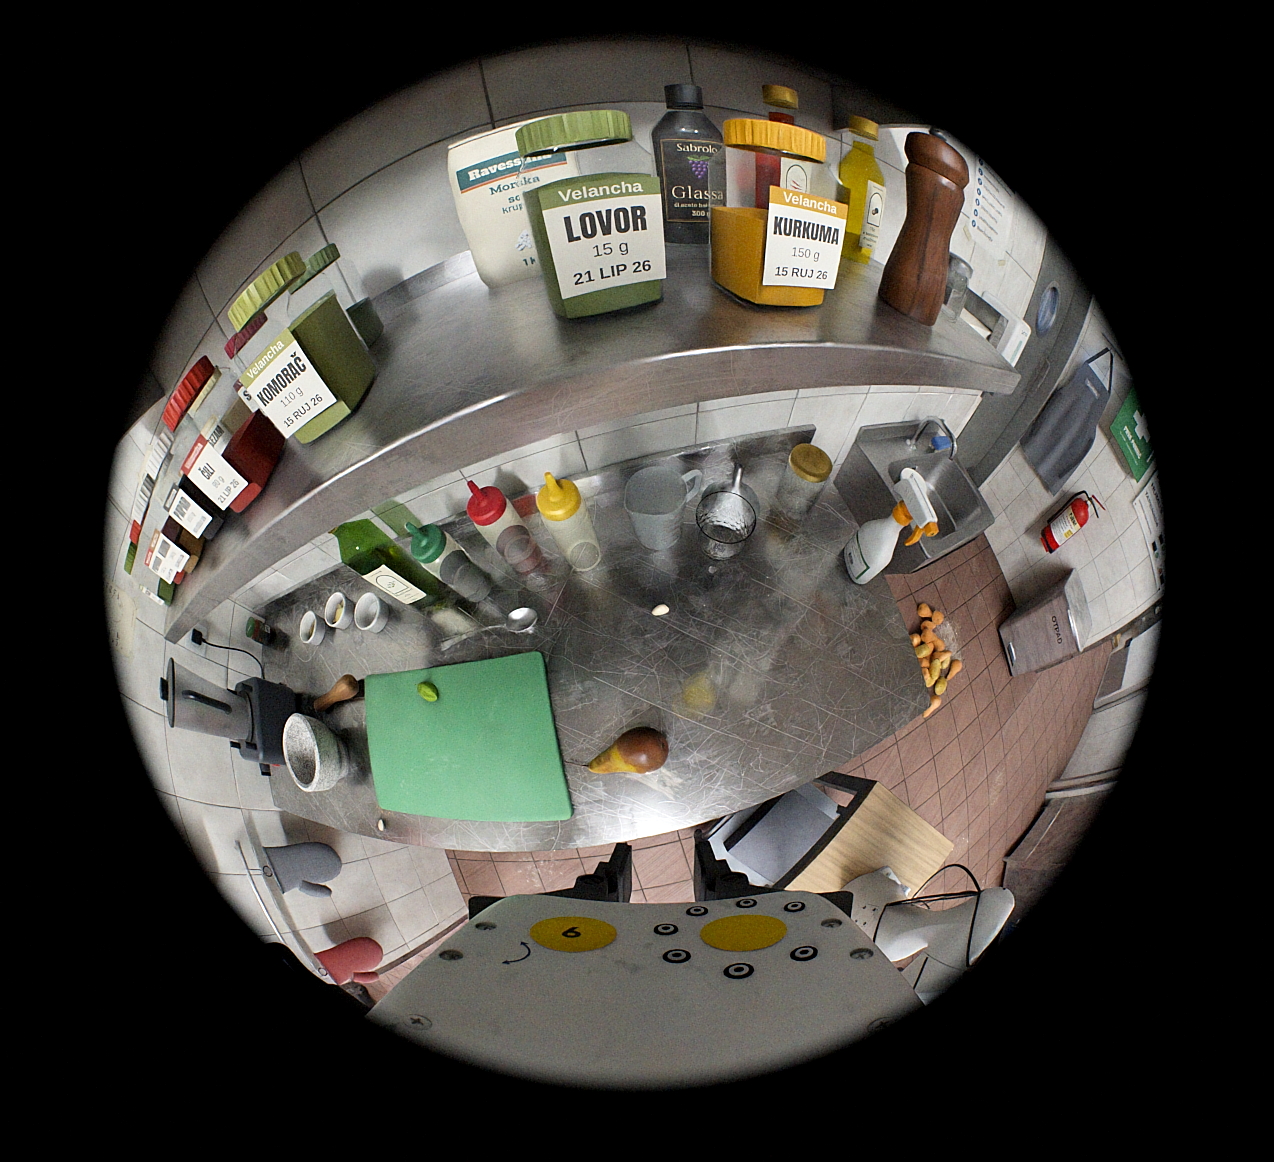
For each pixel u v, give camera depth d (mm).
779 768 419
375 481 132
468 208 126
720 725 460
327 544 526
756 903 56
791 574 550
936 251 92
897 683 444
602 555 596
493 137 76
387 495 143
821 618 512
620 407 144
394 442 121
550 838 397
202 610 126
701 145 111
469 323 168
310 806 381
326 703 474
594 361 125
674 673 501
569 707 490
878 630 489
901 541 635
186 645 253
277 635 581
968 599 1284
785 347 129
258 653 552
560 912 56
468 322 169
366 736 471
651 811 411
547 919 51
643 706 483
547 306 161
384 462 126
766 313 141
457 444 134
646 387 138
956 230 160
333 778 371
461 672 509
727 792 414
